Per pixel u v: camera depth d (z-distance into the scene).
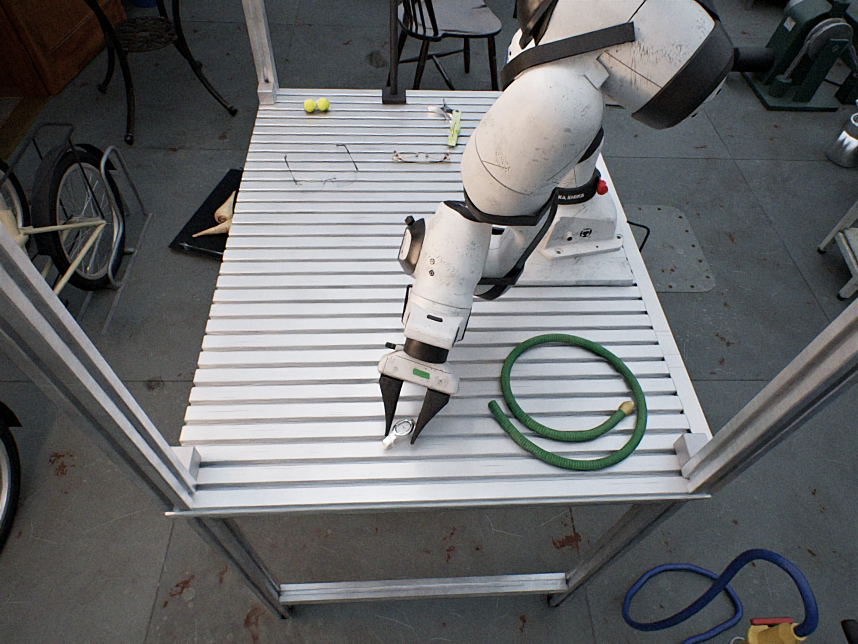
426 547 1.577
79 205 2.371
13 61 2.710
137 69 3.047
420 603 1.488
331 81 3.056
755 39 3.577
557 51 0.510
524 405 0.876
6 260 0.400
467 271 0.722
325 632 1.438
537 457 0.836
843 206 2.584
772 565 1.587
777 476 1.753
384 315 0.981
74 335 0.478
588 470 0.814
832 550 1.620
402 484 0.791
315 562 1.540
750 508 1.686
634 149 2.788
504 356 0.931
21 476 1.652
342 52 3.254
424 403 0.788
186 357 1.929
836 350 0.542
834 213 2.550
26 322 0.417
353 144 1.281
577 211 1.003
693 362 2.007
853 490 1.735
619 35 0.493
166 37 2.558
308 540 1.575
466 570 1.544
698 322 2.122
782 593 1.542
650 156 2.758
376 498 0.776
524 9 0.525
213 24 3.395
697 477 0.775
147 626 1.428
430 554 1.566
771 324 2.131
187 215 2.362
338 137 1.286
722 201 2.569
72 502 1.612
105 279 2.051
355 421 0.860
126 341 1.959
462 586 1.324
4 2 2.498
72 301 2.057
